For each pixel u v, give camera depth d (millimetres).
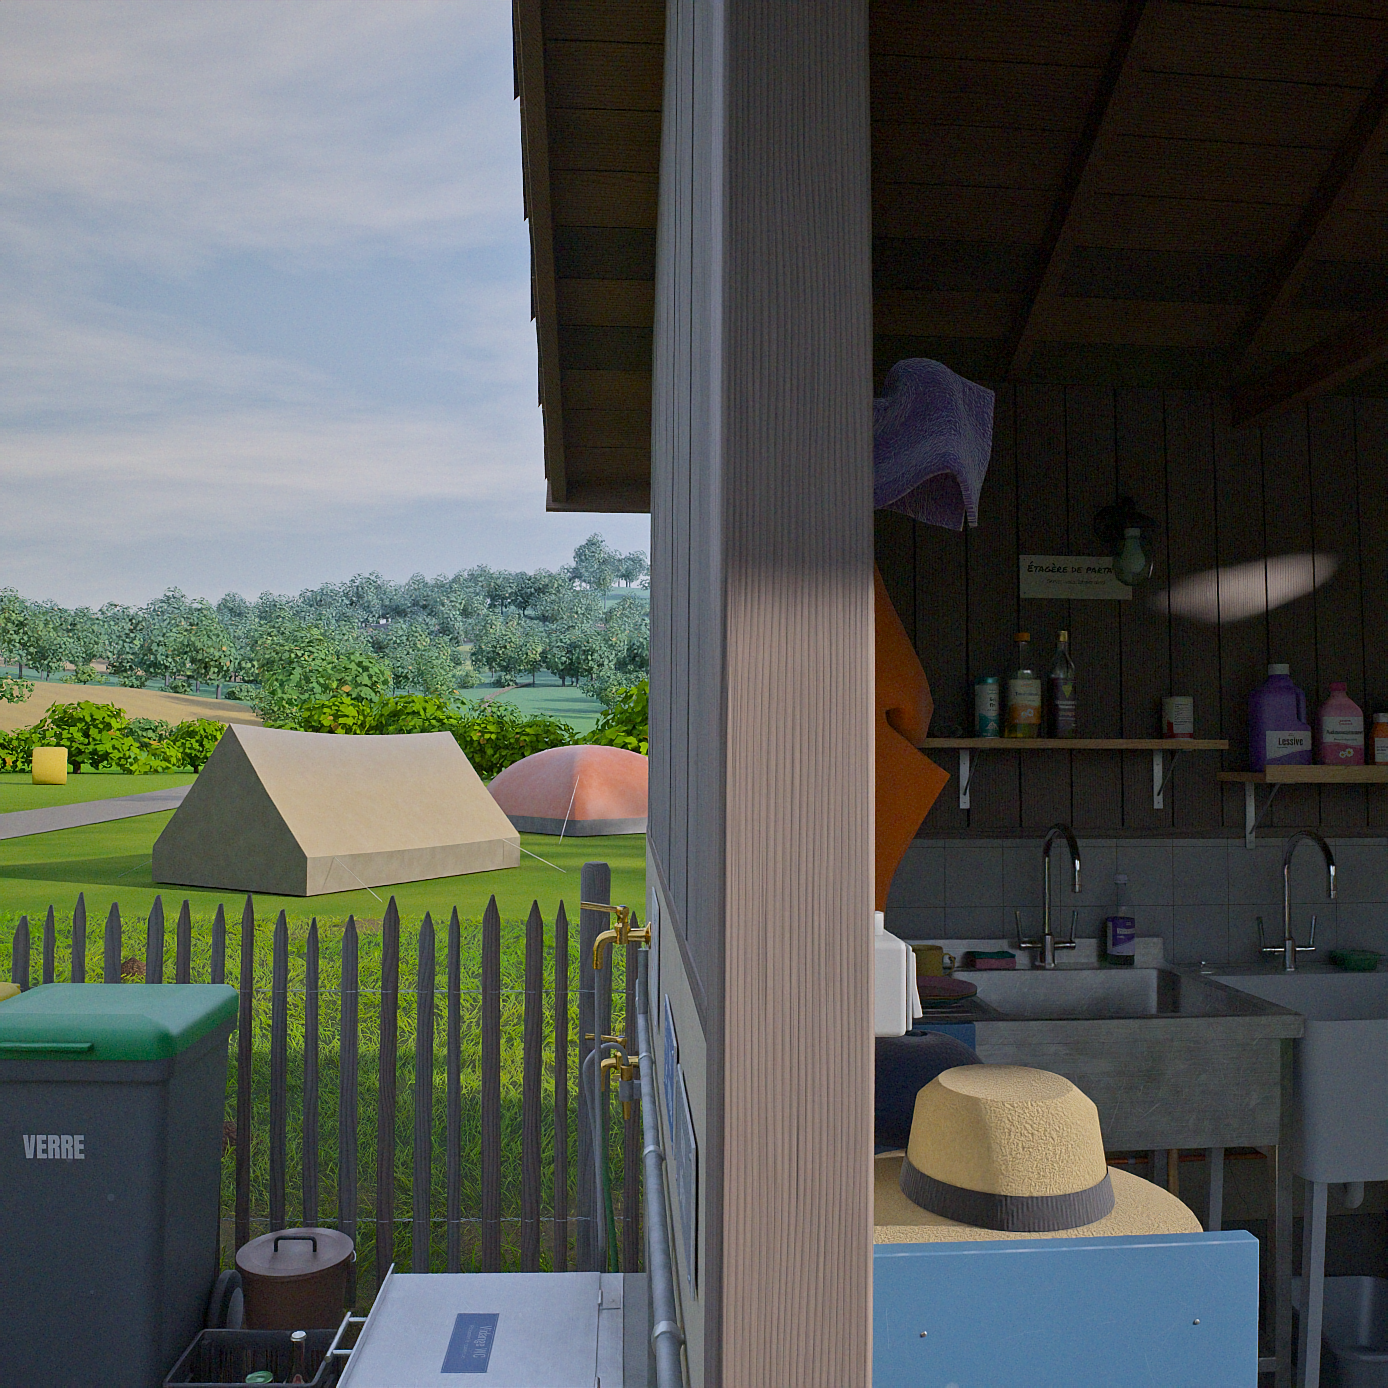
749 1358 685
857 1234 693
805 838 707
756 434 721
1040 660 2874
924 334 2940
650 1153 1470
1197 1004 2571
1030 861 2840
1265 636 2915
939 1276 813
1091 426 2922
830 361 726
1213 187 2574
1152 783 2873
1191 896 2860
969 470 949
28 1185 2178
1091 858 2850
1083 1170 945
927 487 1007
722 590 715
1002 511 2892
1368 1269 2828
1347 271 2778
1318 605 2929
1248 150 2493
